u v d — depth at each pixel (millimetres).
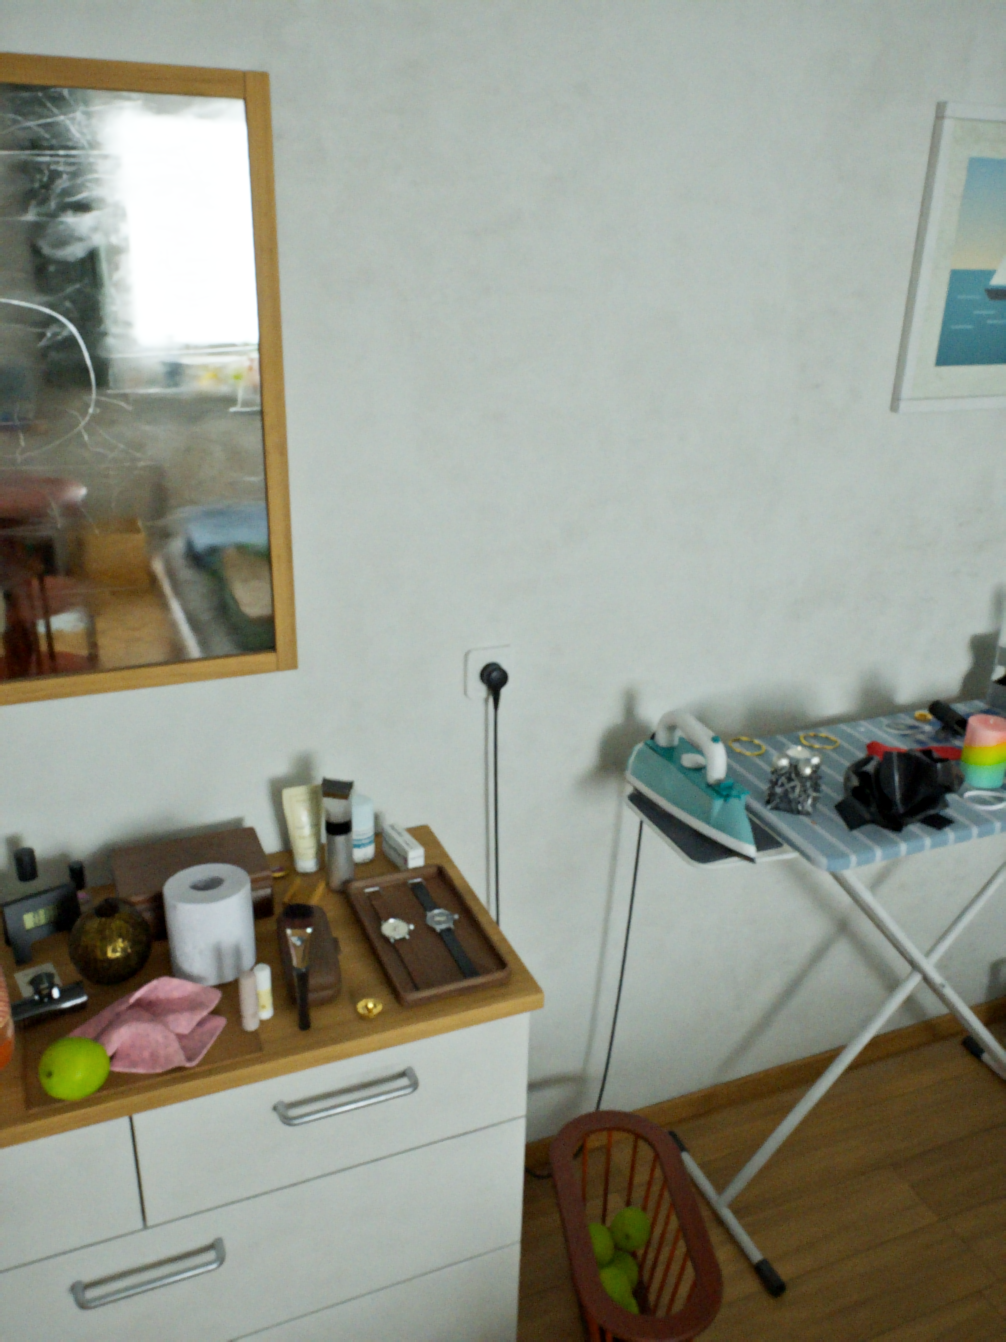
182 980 1333
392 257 1433
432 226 1439
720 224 1597
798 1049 2347
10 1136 1163
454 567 1627
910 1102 2328
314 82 1325
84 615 1432
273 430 1431
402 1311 1520
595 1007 2066
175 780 1576
